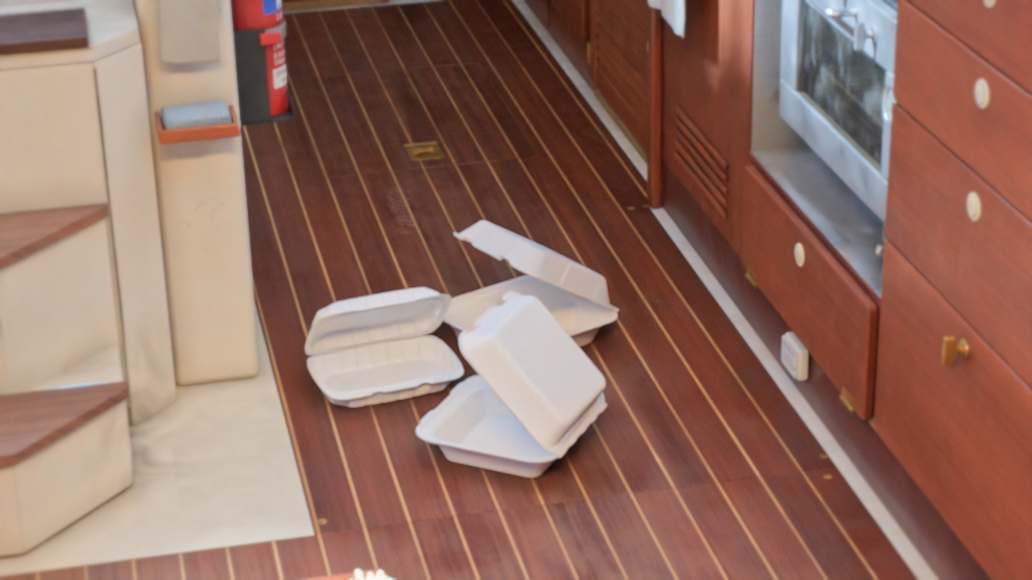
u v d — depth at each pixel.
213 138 3.128
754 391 3.323
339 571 2.879
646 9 4.019
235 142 3.232
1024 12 2.334
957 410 2.645
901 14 2.683
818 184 3.291
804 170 3.345
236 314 3.345
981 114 2.476
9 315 2.979
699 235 3.772
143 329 3.235
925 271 2.698
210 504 3.048
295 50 4.892
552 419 3.031
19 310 2.993
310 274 3.762
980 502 2.605
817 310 3.127
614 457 3.145
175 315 3.324
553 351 3.101
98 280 3.120
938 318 2.673
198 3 3.085
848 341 3.010
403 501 3.043
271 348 3.499
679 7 3.533
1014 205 2.415
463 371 3.408
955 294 2.611
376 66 4.777
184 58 3.104
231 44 3.173
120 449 3.047
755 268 3.403
